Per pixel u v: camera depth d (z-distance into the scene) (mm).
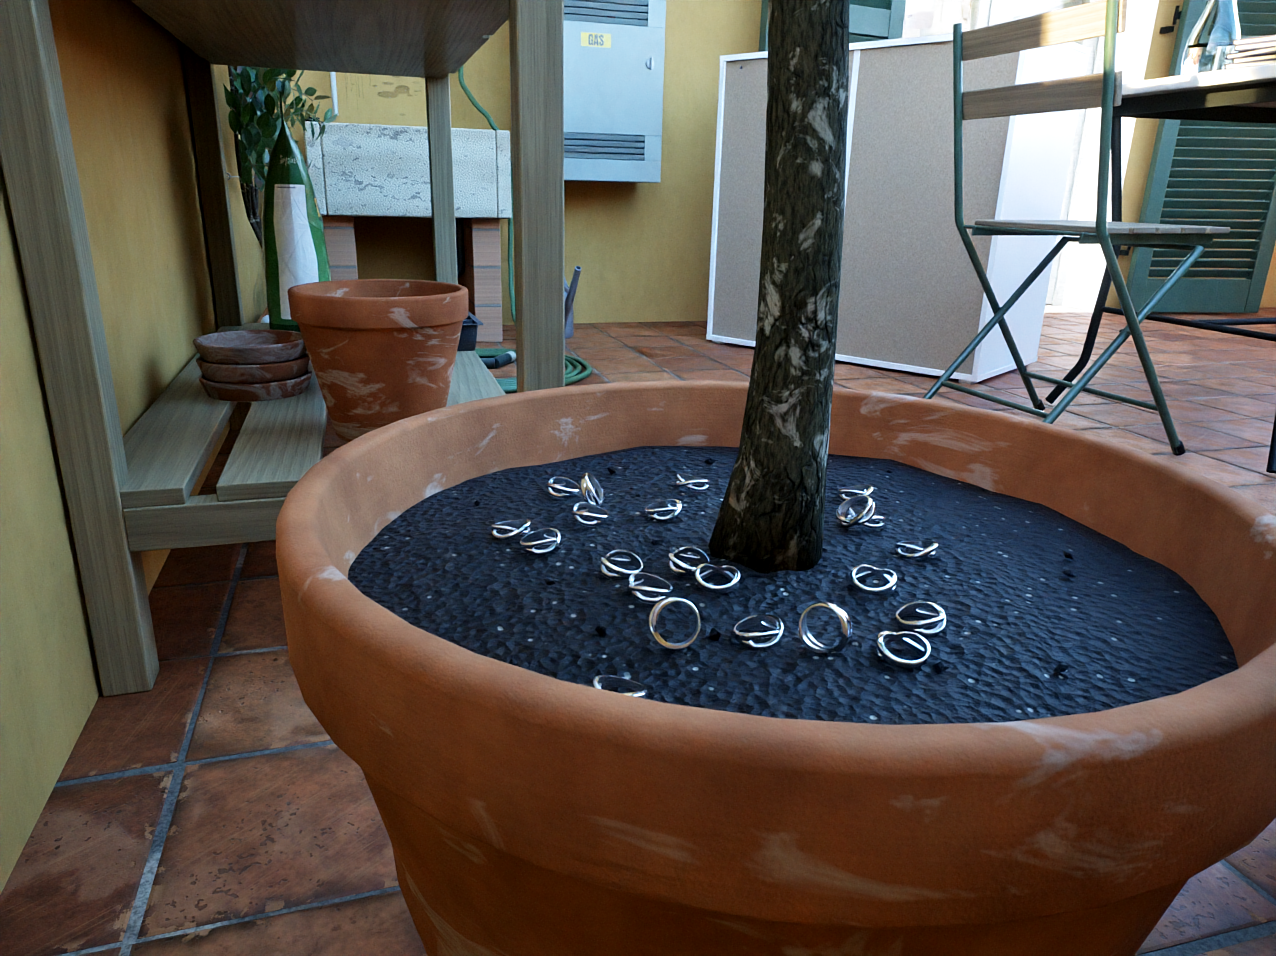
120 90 1186
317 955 616
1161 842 252
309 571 321
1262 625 354
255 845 715
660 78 2974
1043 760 230
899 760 227
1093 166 4105
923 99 2420
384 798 342
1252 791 267
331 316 941
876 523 494
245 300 2296
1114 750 234
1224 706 251
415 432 522
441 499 526
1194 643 377
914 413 609
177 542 884
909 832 232
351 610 293
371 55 1484
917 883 238
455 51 1410
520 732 249
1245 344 3290
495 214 2802
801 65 373
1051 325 3671
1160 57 3815
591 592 403
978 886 240
